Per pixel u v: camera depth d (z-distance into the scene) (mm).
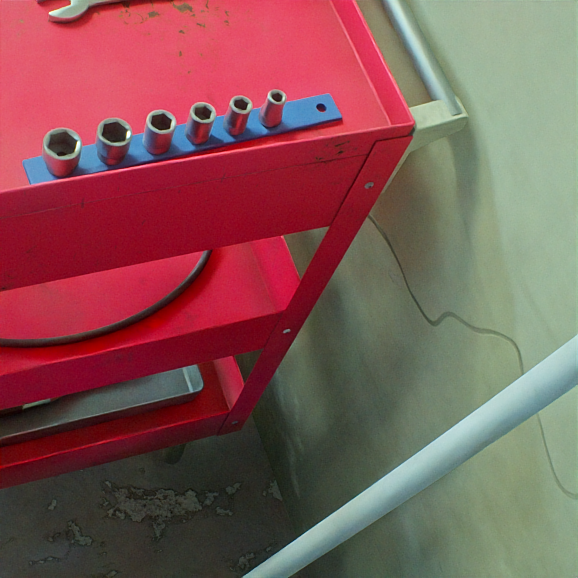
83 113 752
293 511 1400
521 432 837
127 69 781
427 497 1018
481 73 788
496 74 770
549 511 819
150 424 1333
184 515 1393
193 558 1367
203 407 1361
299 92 809
